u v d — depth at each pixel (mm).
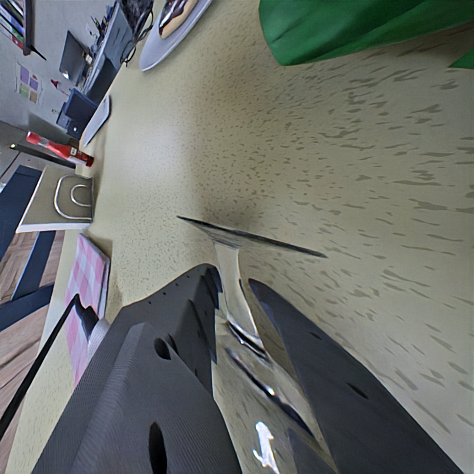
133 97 304
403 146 69
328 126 81
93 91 2340
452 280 59
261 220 83
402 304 61
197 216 107
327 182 75
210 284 69
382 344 62
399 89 76
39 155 2230
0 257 291
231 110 118
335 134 79
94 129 447
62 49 1947
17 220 331
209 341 55
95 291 159
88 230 252
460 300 58
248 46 131
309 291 70
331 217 71
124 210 185
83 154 357
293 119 90
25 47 1763
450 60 73
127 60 399
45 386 197
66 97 2429
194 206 112
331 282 68
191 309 56
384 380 61
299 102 92
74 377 160
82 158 352
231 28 154
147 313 53
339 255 68
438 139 67
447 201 63
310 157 80
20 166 401
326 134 81
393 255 63
